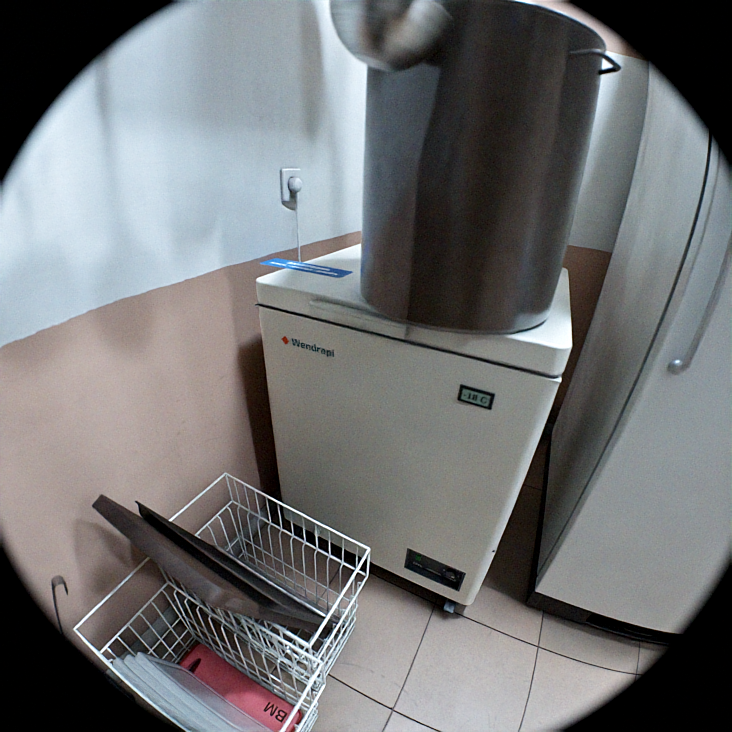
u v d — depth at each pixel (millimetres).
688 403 602
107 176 557
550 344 576
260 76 779
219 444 1000
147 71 548
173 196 685
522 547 1249
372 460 884
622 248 1089
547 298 604
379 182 556
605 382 924
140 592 837
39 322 521
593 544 826
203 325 846
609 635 955
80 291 572
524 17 368
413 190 512
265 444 1205
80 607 673
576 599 926
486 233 504
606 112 1157
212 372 911
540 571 1027
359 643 959
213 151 736
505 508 761
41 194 468
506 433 680
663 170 753
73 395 602
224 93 710
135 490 773
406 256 561
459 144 457
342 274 878
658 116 830
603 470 738
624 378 764
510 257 523
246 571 1110
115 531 741
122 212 601
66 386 587
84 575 679
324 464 979
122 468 730
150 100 576
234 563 1054
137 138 581
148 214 648
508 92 415
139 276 668
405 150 497
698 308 536
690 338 560
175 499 892
